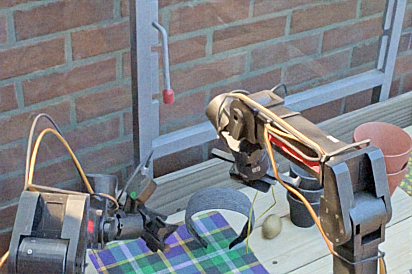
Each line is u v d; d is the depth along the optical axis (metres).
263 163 1.230
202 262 1.459
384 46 1.732
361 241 0.981
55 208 0.929
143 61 1.365
